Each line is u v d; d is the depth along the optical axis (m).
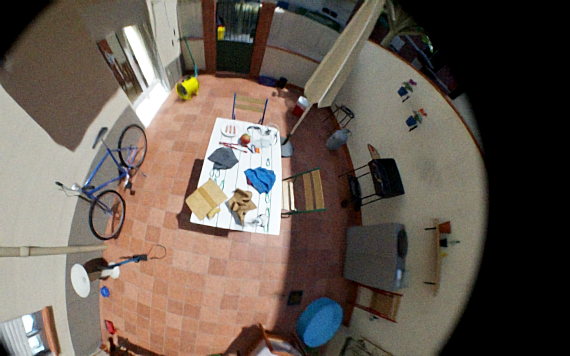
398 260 0.635
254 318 1.252
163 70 1.766
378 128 1.146
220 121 1.115
